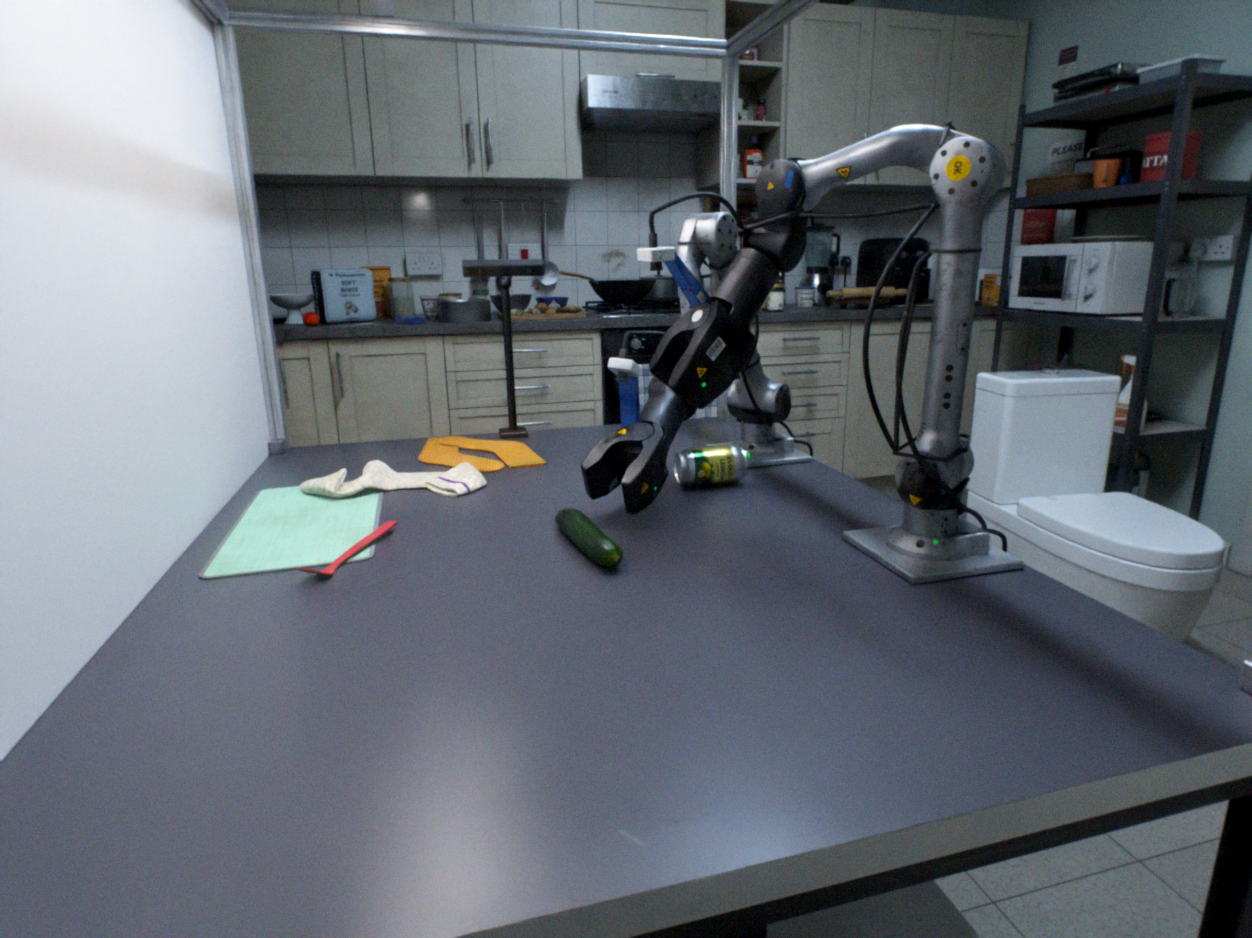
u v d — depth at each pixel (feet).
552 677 2.187
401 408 8.918
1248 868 2.053
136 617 2.600
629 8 9.362
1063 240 10.703
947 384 2.830
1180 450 9.236
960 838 1.640
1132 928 4.052
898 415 2.861
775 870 1.513
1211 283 8.702
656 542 3.244
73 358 2.368
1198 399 8.964
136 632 2.491
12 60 2.145
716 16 9.651
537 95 9.317
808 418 10.433
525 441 5.160
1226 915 2.125
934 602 2.636
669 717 1.986
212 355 3.830
